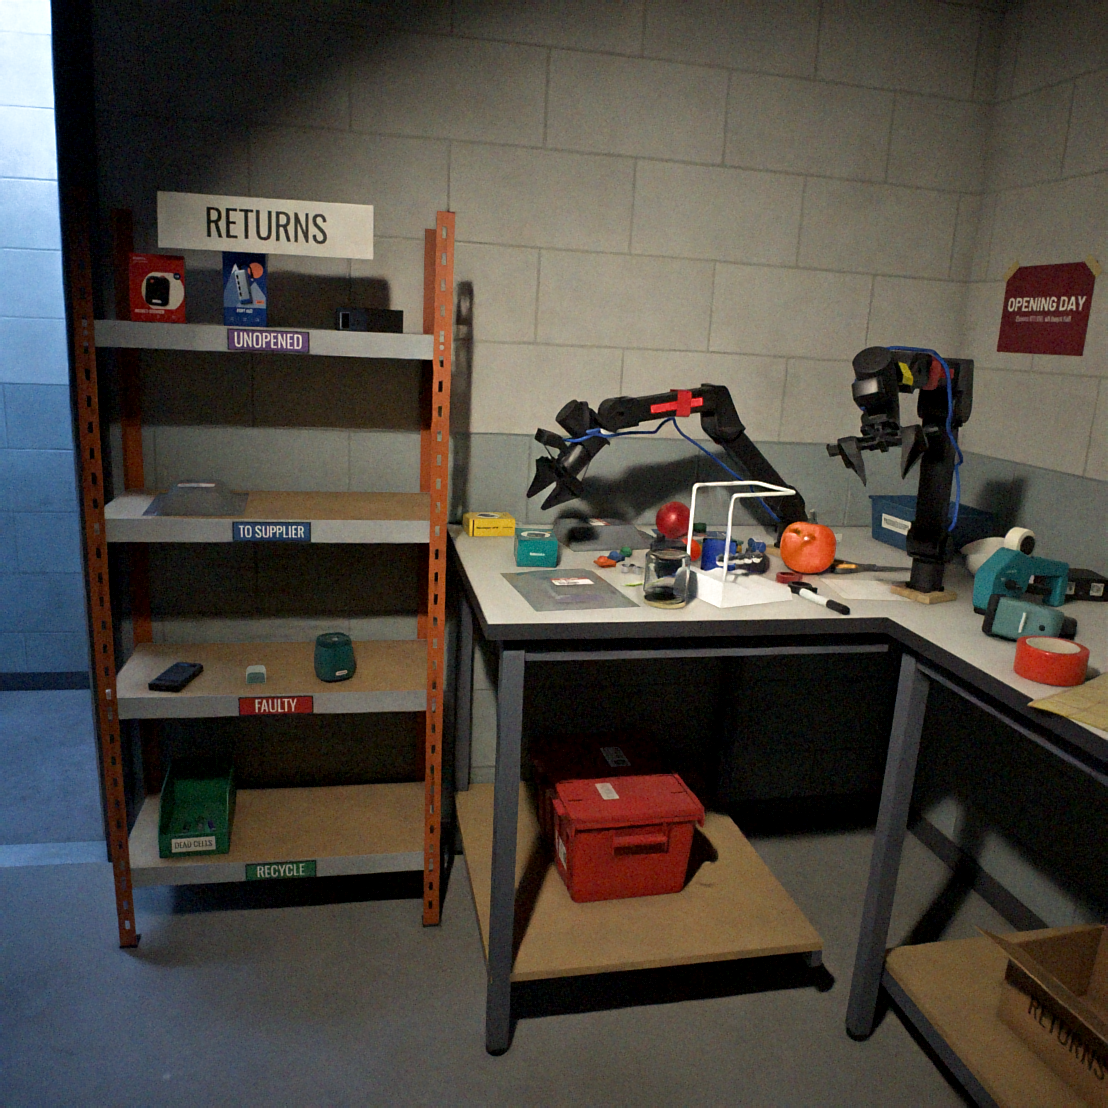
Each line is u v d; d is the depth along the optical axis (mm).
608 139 2145
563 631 1550
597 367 2270
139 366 2050
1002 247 2295
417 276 2130
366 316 1808
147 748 2246
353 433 2185
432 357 1833
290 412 2143
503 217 2139
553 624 1543
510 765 1613
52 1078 1627
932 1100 1692
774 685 2590
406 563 2287
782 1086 1714
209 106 1955
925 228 2361
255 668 1991
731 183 2230
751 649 1666
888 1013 1921
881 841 1744
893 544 2279
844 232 2318
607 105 2127
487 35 2037
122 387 2030
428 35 2012
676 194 2209
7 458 3128
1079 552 2047
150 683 1909
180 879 1984
